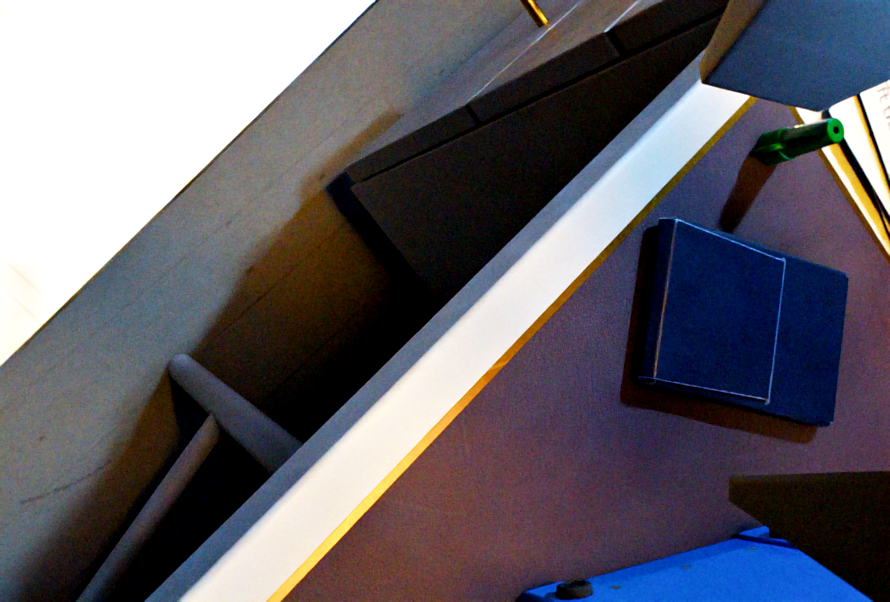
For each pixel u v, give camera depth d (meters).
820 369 0.401
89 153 0.400
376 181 1.022
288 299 1.104
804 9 0.063
